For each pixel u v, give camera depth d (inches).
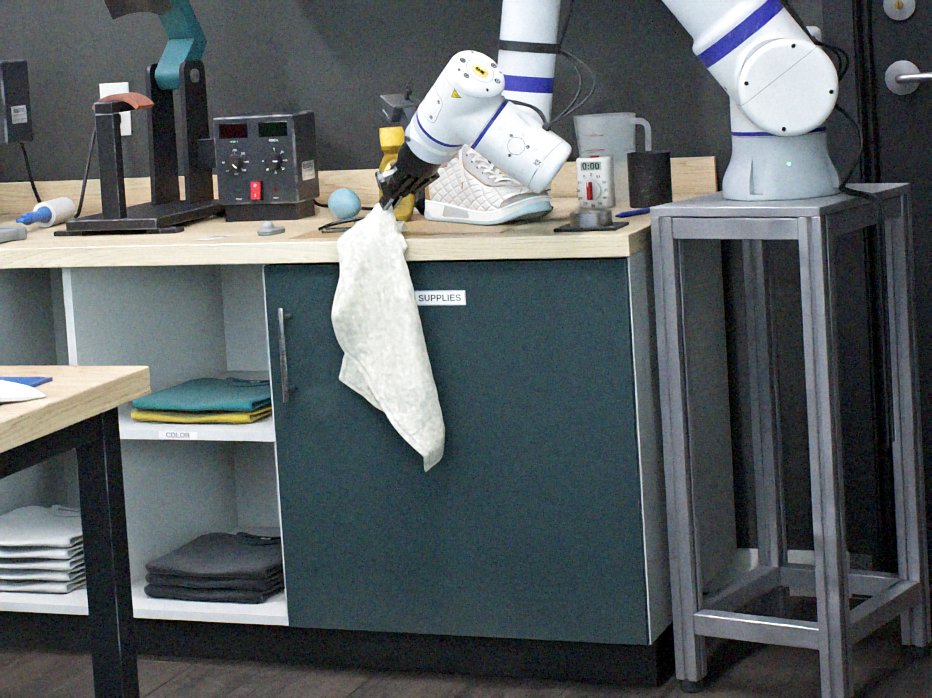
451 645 159.39
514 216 157.34
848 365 169.97
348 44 184.22
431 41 181.29
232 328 189.92
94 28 193.56
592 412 150.20
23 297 192.33
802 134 148.31
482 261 152.32
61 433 100.01
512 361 152.11
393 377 152.57
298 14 185.74
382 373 153.61
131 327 175.04
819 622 145.10
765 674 154.40
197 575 167.08
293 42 186.18
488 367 152.85
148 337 177.58
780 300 172.03
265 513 190.44
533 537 152.80
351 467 157.74
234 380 177.74
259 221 174.09
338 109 185.17
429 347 154.44
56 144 196.24
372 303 154.10
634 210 158.71
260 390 171.10
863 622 147.32
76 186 194.24
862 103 168.58
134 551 174.40
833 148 168.77
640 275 151.25
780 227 143.90
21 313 191.95
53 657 170.59
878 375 171.34
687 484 150.09
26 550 174.17
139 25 191.78
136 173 193.35
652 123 174.65
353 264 153.57
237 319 189.64
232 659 166.62
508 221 158.52
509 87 150.55
